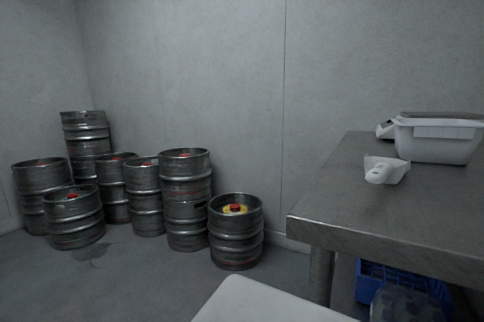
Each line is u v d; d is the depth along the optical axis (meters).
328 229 0.314
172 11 1.704
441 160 0.577
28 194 1.788
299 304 0.225
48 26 2.068
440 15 1.030
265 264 1.516
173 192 1.545
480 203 0.365
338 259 1.250
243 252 1.429
